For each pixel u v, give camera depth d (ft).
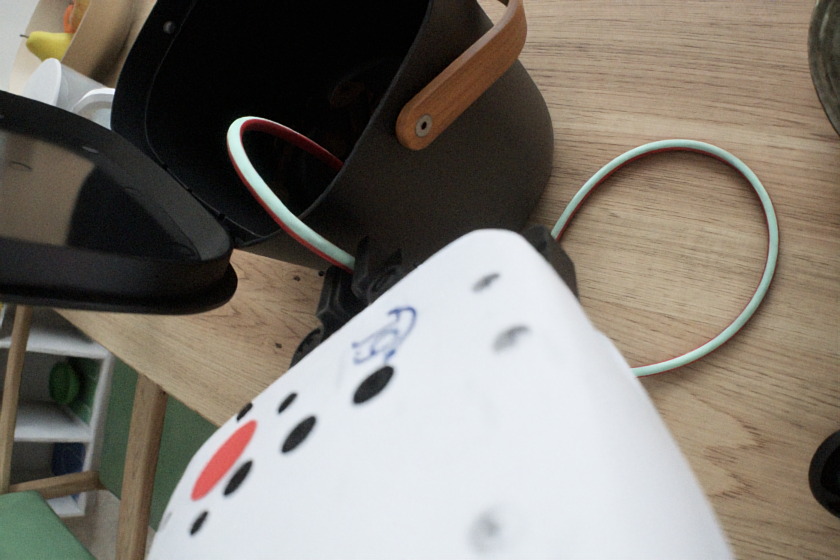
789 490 0.639
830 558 0.590
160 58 0.942
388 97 0.531
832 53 0.537
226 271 0.624
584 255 0.876
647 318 0.803
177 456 2.861
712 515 0.194
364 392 0.258
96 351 5.656
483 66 0.579
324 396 0.292
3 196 0.484
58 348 5.204
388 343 0.290
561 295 0.264
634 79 0.873
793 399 0.661
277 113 1.194
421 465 0.190
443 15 0.540
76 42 1.709
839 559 0.584
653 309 0.801
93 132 0.853
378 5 0.957
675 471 0.186
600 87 0.906
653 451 0.181
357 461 0.216
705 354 0.732
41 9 2.189
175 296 0.488
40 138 0.735
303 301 1.190
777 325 0.693
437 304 0.294
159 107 0.969
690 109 0.812
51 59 1.123
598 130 0.897
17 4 4.900
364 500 0.193
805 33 0.716
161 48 0.939
